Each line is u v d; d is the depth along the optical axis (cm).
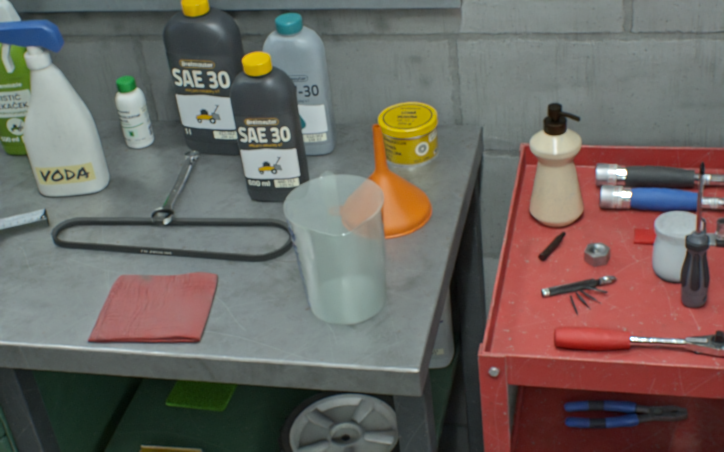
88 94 191.5
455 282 197.6
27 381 160.0
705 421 173.9
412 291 145.0
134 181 174.5
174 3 175.2
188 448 179.4
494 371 135.8
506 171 182.4
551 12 165.6
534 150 155.1
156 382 195.6
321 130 172.1
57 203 171.7
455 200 160.8
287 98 156.1
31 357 145.6
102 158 172.4
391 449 170.6
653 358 136.8
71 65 188.7
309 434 176.5
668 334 140.0
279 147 159.9
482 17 168.2
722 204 158.0
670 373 131.2
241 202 166.4
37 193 174.7
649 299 145.7
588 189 167.5
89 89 190.9
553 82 171.8
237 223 161.1
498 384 137.4
